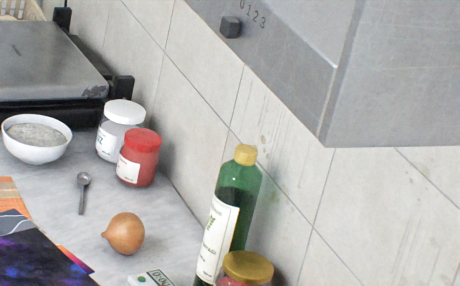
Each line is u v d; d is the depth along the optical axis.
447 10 0.749
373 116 0.771
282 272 1.779
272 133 1.803
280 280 1.784
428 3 0.741
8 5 2.679
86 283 1.822
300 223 1.727
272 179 1.807
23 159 2.101
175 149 2.141
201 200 2.041
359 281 1.586
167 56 2.172
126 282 1.814
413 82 0.768
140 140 2.090
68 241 1.922
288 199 1.760
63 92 2.208
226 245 1.784
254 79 1.856
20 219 1.952
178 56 2.126
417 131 0.790
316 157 1.684
